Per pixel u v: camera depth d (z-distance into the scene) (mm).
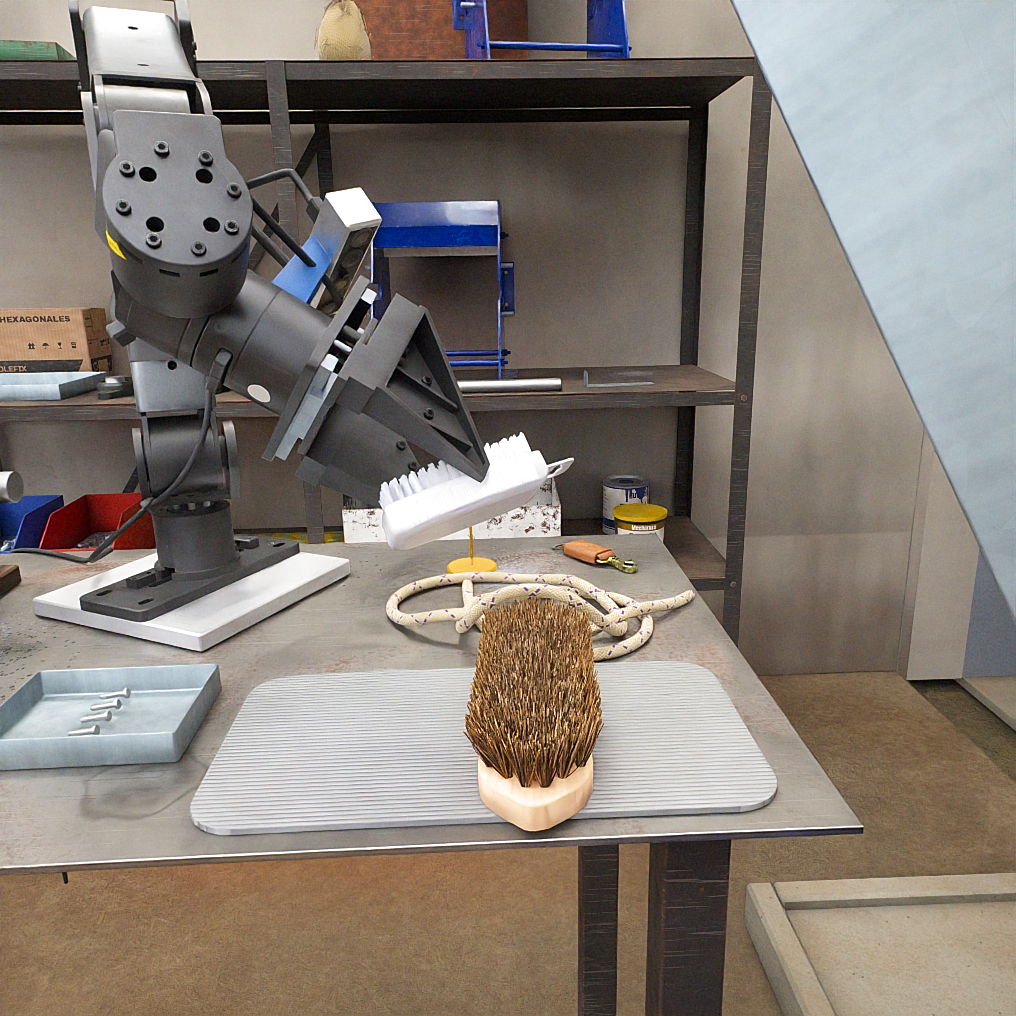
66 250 1929
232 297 416
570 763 432
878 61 153
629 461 2124
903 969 1271
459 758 488
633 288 2011
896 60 152
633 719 526
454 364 1718
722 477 2147
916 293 157
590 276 1998
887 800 1765
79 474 2067
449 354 1931
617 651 615
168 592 691
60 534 1829
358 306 457
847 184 160
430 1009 1285
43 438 2040
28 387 1612
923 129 151
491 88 1664
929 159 152
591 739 419
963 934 1335
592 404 1610
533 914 1469
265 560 773
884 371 2094
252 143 1887
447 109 1887
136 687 578
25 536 1789
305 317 450
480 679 487
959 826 1682
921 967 1274
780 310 2041
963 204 150
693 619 685
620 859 1601
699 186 1934
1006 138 145
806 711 2120
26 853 422
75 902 1521
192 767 491
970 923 1357
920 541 2177
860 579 2241
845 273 2025
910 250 156
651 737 506
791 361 2076
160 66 512
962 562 2188
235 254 373
